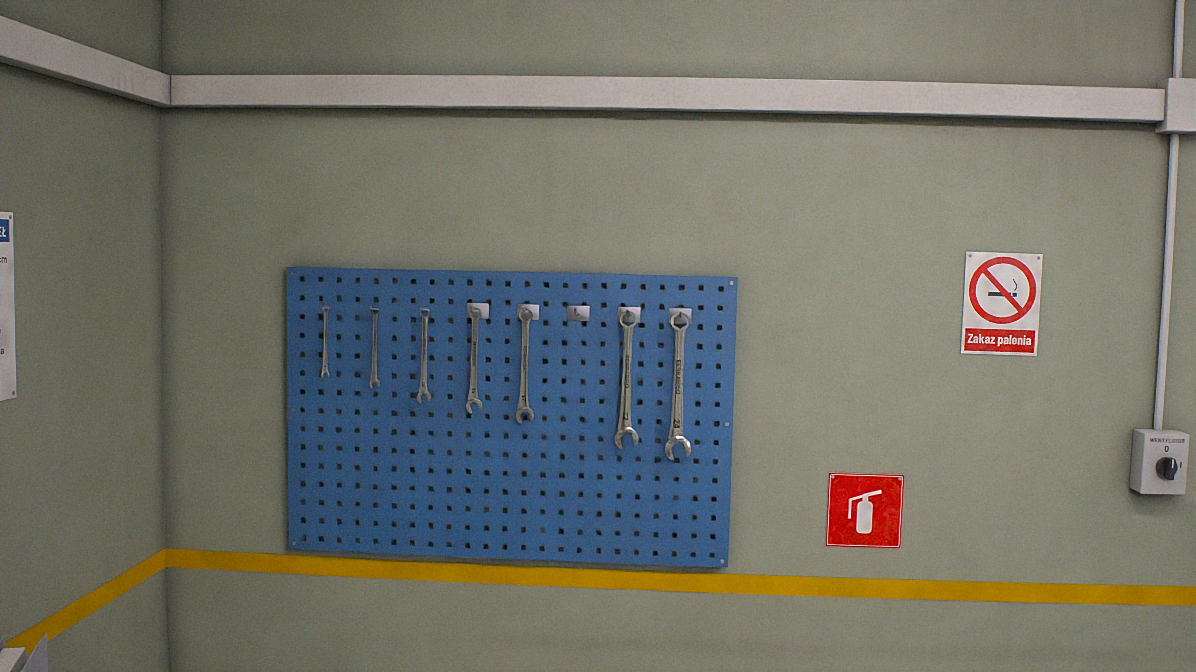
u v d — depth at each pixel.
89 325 1.833
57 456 1.740
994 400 2.011
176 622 2.152
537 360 2.039
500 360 2.044
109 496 1.914
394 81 1.994
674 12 1.991
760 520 2.058
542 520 2.063
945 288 2.000
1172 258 1.950
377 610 2.122
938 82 1.933
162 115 2.070
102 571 1.892
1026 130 1.967
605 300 2.021
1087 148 1.962
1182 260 1.967
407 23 2.025
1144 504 2.008
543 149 2.027
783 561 2.061
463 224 2.049
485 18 2.014
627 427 2.001
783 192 2.005
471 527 2.074
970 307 1.997
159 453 2.109
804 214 2.006
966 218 1.987
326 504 2.089
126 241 1.955
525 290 2.030
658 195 2.020
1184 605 2.017
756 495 2.054
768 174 2.004
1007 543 2.031
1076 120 1.959
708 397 2.024
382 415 2.067
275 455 2.110
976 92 1.927
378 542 2.088
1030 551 2.029
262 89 2.011
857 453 2.035
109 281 1.897
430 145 2.041
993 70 1.962
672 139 2.010
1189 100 1.894
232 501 2.123
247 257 2.081
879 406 2.025
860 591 2.055
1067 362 1.996
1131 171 1.960
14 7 1.578
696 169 2.012
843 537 2.047
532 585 2.097
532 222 2.040
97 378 1.864
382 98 1.998
